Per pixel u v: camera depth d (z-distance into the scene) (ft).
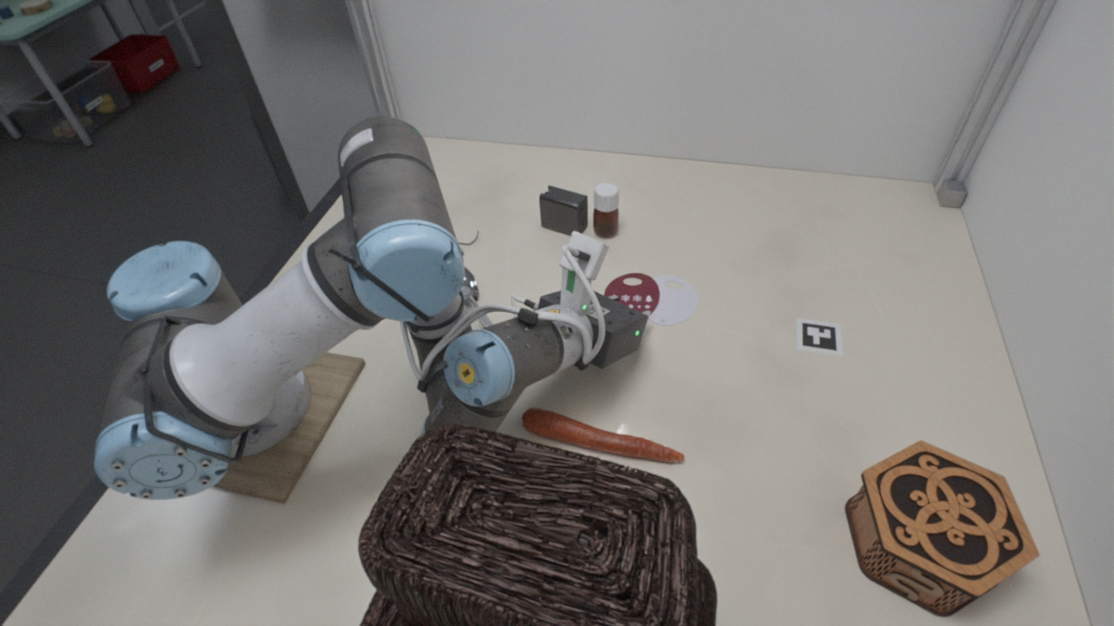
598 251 1.844
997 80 2.460
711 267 2.627
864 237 2.703
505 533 0.998
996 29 2.413
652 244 2.752
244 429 1.535
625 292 2.548
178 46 10.746
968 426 2.024
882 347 2.275
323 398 2.220
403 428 2.153
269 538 1.899
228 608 1.758
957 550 1.569
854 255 2.627
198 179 7.663
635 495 1.035
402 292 1.321
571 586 0.937
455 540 0.990
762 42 2.685
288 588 1.789
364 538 0.998
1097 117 1.885
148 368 1.445
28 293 6.346
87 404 5.272
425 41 3.089
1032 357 2.059
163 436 1.383
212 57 10.299
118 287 1.676
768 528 1.830
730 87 2.868
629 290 2.554
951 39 2.482
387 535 0.998
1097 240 1.806
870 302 2.434
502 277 2.660
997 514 1.617
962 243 2.641
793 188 2.979
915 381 2.161
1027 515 1.804
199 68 10.020
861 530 1.748
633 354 2.323
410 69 3.227
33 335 5.905
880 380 2.173
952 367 2.193
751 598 1.696
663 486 1.036
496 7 2.872
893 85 2.672
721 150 3.114
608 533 0.992
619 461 2.015
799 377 2.204
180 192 7.484
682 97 2.963
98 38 9.962
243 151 8.067
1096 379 1.722
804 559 1.760
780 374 2.218
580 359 1.955
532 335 1.739
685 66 2.850
